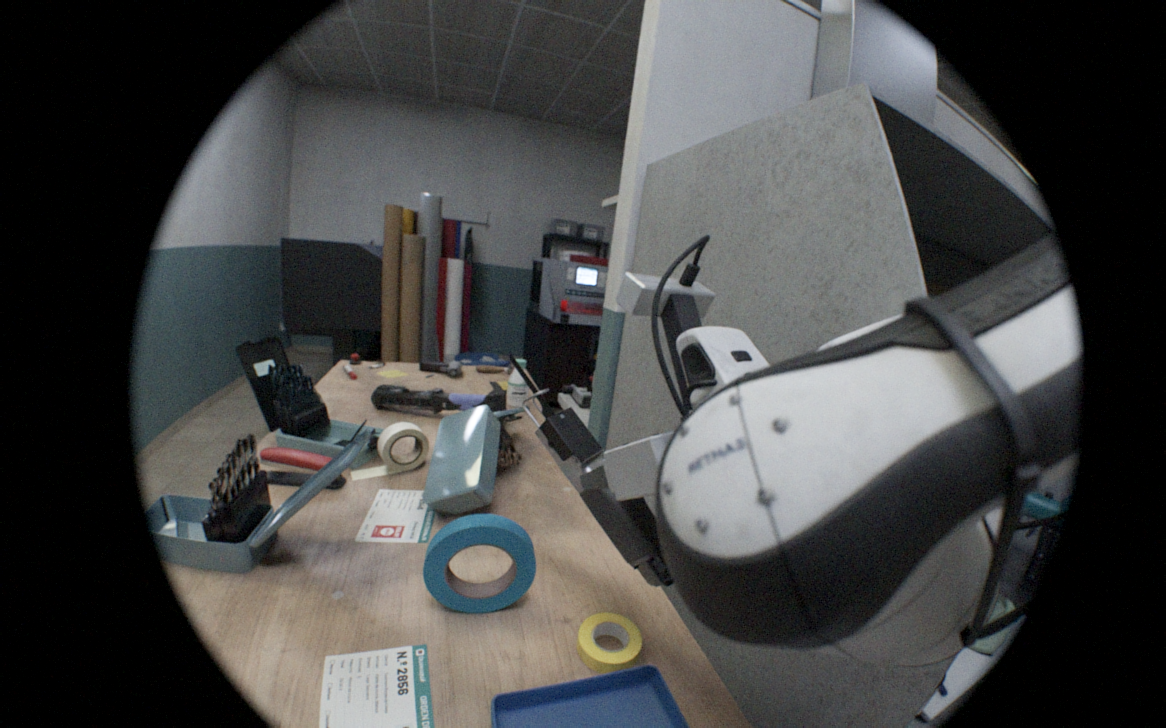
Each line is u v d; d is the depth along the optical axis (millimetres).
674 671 436
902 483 94
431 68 3438
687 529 127
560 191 5015
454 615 471
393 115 4164
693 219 595
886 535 94
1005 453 83
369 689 359
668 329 324
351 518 610
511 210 4900
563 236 4840
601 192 5180
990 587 108
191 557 432
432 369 1423
